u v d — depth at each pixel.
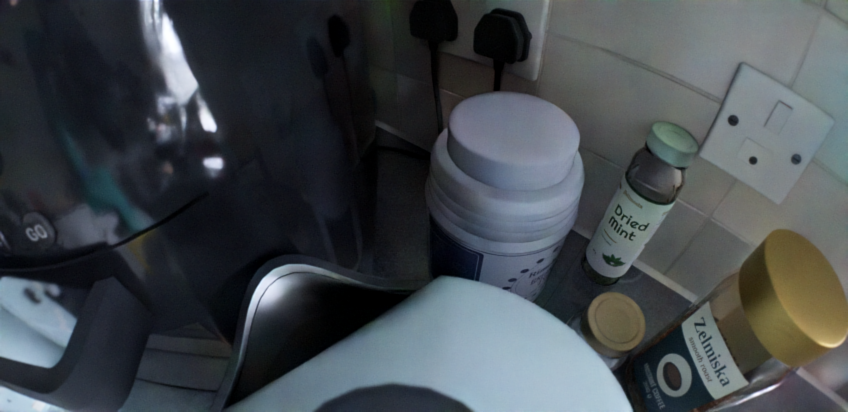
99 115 0.059
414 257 0.353
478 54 0.314
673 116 0.223
